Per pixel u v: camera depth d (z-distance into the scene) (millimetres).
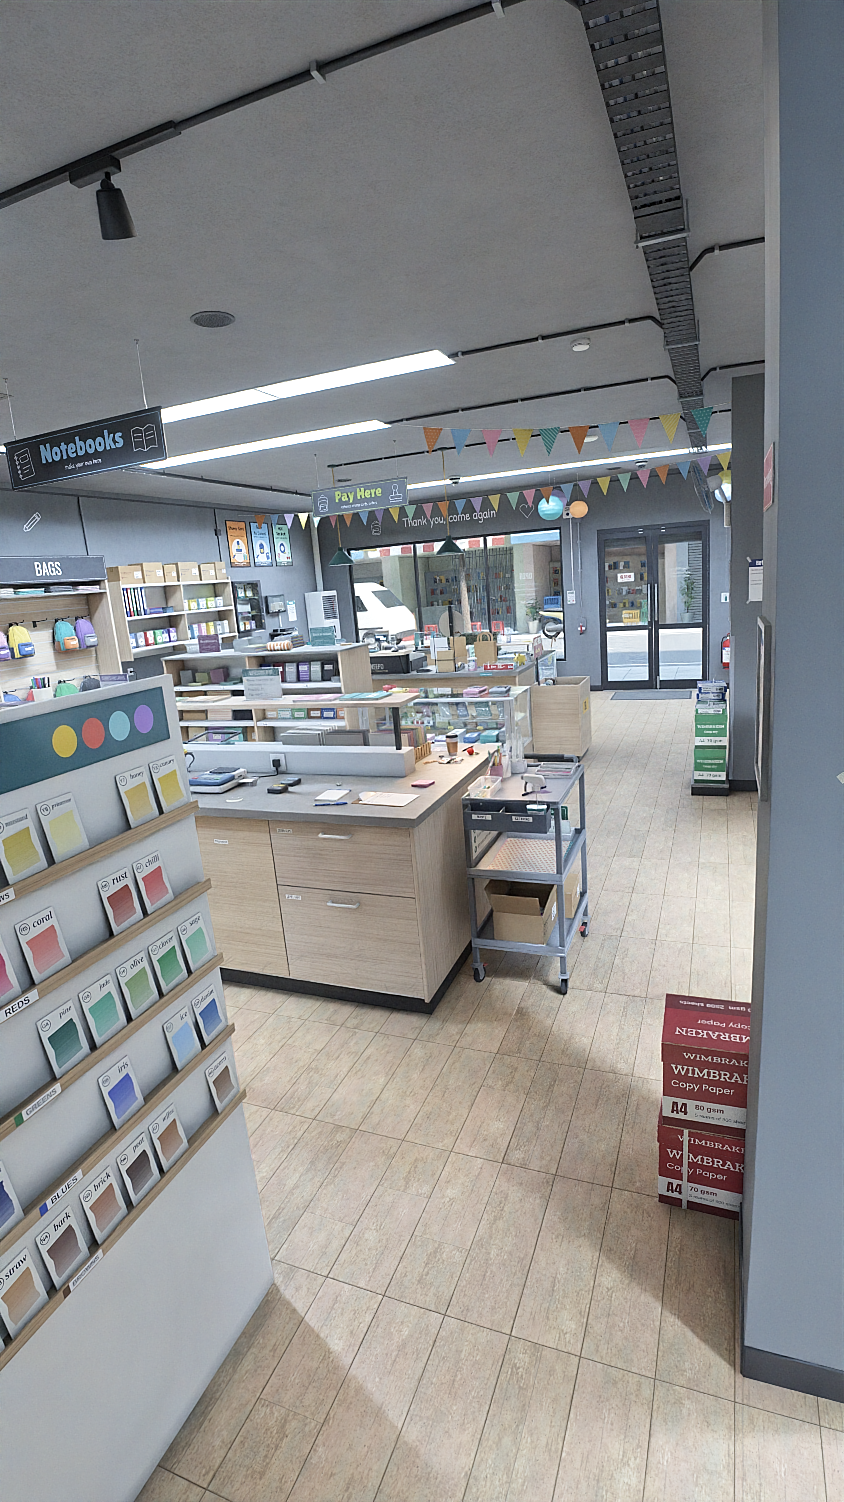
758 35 1645
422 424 5715
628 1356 1608
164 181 2077
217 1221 1648
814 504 1112
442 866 3050
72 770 1264
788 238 1040
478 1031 2868
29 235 2301
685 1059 1866
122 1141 1379
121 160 1953
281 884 3056
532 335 3761
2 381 3734
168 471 6802
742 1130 1862
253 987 3325
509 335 3734
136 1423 1403
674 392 5256
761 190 2390
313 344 3631
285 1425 1520
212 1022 1608
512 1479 1391
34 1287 1174
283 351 3697
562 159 2135
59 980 1206
